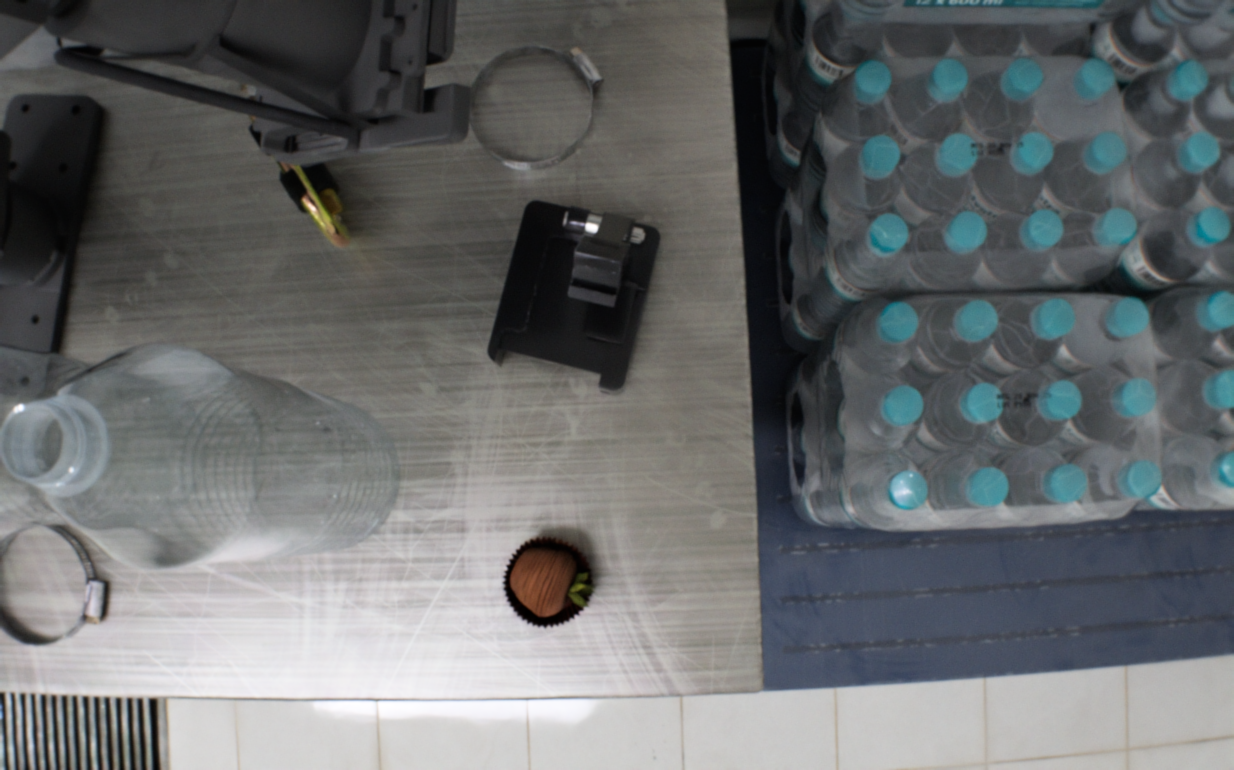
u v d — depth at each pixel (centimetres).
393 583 60.4
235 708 139.8
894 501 78.7
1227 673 132.2
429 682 59.7
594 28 63.4
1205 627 120.3
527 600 57.2
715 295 61.1
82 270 63.7
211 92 34.8
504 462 60.8
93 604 60.2
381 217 62.8
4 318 62.6
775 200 129.2
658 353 61.0
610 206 62.1
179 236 63.5
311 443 61.6
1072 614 121.7
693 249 61.5
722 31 62.9
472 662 59.7
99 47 32.0
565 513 60.3
